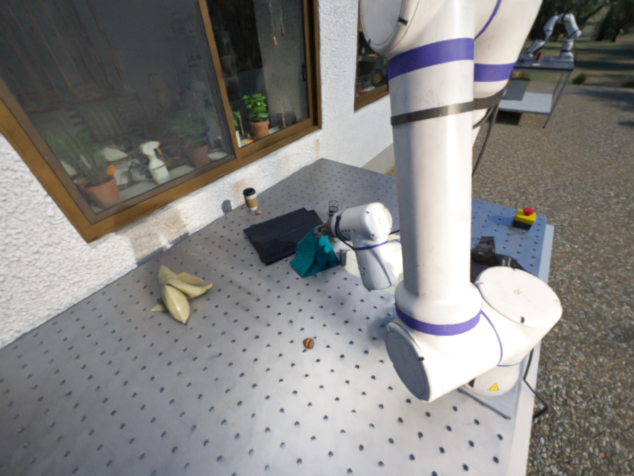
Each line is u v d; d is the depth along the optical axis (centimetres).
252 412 68.4
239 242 120.2
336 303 93.1
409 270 49.2
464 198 41.9
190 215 133.5
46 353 82.7
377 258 71.8
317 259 104.8
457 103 36.6
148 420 67.9
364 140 258.7
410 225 45.4
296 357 79.0
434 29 33.9
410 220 45.0
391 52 37.7
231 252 115.3
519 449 61.1
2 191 79.7
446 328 46.9
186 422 67.2
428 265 45.7
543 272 101.0
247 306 93.5
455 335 47.3
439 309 47.0
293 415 67.6
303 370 76.0
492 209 132.8
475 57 42.8
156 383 74.7
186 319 88.5
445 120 37.3
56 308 101.0
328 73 181.4
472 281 95.3
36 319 97.2
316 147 199.4
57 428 67.2
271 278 103.1
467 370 50.6
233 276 104.5
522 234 117.6
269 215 135.6
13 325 92.5
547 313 53.6
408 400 70.3
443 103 36.6
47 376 77.3
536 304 55.3
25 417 69.4
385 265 72.3
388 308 90.8
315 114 192.7
